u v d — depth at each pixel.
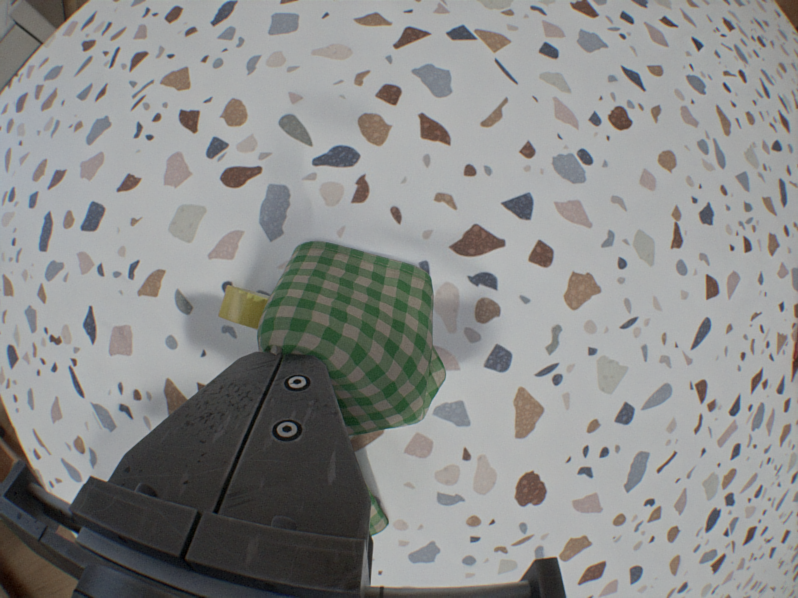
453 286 0.198
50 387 0.189
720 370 0.202
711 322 0.202
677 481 0.199
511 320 0.198
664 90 0.206
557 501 0.197
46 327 0.190
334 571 0.056
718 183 0.205
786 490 0.203
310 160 0.198
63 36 0.195
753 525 0.201
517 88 0.202
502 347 0.198
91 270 0.192
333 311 0.147
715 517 0.200
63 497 0.186
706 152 0.206
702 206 0.204
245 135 0.197
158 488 0.073
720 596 0.199
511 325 0.198
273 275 0.196
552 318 0.199
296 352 0.133
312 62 0.199
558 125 0.202
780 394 0.204
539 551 0.196
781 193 0.209
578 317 0.199
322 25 0.200
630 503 0.198
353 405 0.163
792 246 0.208
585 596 0.196
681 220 0.203
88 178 0.194
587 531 0.197
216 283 0.195
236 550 0.057
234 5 0.199
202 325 0.194
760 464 0.202
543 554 0.196
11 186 0.191
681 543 0.198
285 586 0.054
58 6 0.459
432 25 0.202
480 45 0.202
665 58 0.207
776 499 0.202
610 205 0.202
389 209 0.198
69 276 0.192
